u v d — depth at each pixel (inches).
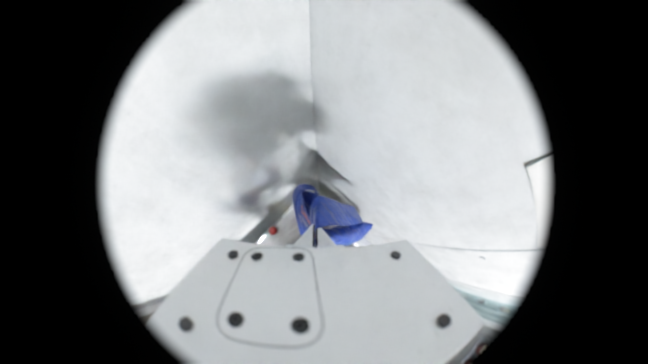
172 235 5.78
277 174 16.06
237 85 4.88
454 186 6.02
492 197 3.50
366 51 4.35
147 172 2.58
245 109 6.54
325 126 13.26
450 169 5.67
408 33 2.27
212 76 3.35
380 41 3.42
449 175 5.97
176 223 5.96
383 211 18.22
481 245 5.33
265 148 10.93
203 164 6.35
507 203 2.47
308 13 3.30
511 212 2.21
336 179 23.76
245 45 3.27
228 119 6.03
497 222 3.42
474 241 6.05
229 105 5.42
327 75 7.49
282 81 6.97
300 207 14.39
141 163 2.05
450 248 9.83
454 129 4.07
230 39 2.46
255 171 11.98
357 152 12.66
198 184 6.76
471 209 5.42
